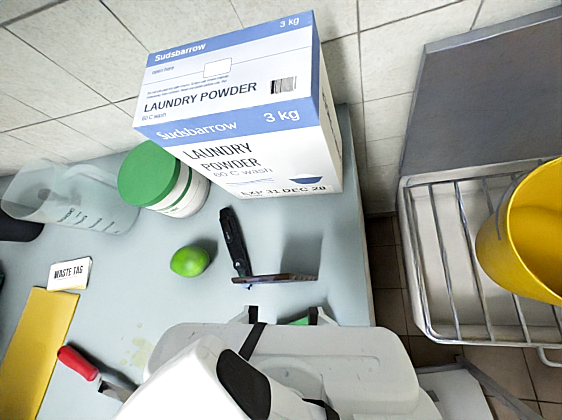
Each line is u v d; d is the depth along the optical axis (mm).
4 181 764
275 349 202
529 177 472
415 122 538
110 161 656
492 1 334
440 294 874
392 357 198
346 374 181
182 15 337
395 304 1188
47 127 554
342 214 444
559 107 509
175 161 442
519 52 386
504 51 383
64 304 567
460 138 601
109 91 459
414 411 171
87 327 537
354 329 230
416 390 173
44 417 508
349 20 349
